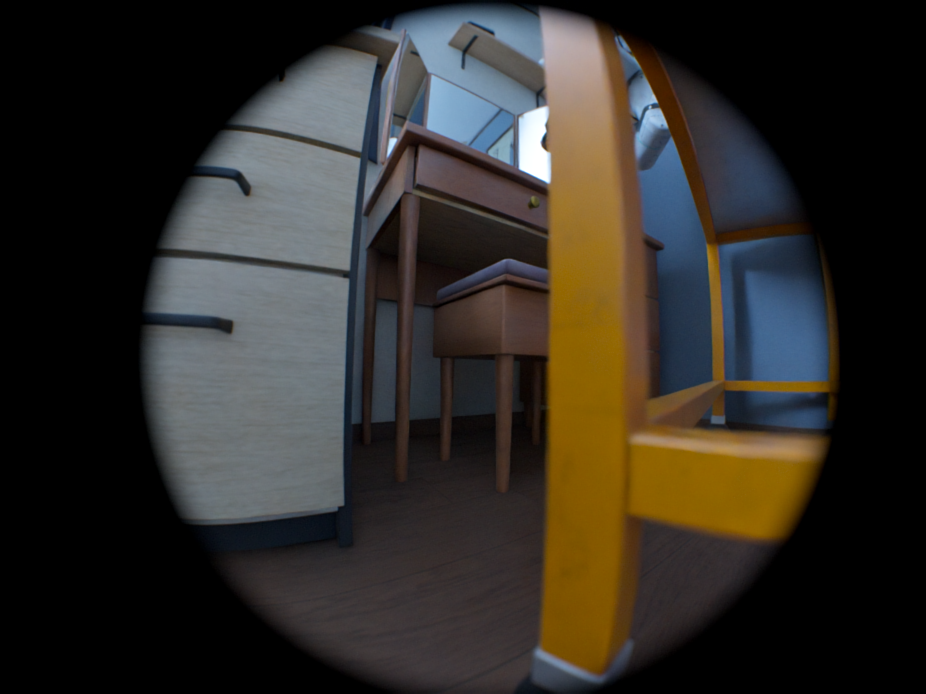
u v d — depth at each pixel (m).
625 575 0.120
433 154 0.635
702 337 1.115
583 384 0.127
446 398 0.767
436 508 0.494
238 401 0.295
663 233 1.253
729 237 0.918
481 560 0.352
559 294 0.136
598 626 0.114
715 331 0.943
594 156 0.127
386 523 0.434
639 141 0.828
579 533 0.124
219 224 0.285
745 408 0.977
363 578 0.305
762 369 0.938
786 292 0.876
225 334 0.290
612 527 0.115
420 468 0.697
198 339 0.275
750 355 0.972
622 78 0.143
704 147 0.559
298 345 0.330
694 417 0.298
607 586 0.114
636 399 0.127
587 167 0.129
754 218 0.813
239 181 0.273
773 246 0.905
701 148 0.563
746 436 0.107
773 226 0.827
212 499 0.273
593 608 0.117
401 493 0.550
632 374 0.123
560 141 0.139
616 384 0.118
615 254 0.120
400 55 0.824
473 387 1.168
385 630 0.235
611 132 0.122
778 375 0.894
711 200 0.755
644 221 1.328
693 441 0.103
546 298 0.622
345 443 0.372
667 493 0.105
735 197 0.723
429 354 1.072
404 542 0.386
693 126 0.506
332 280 0.352
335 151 0.353
